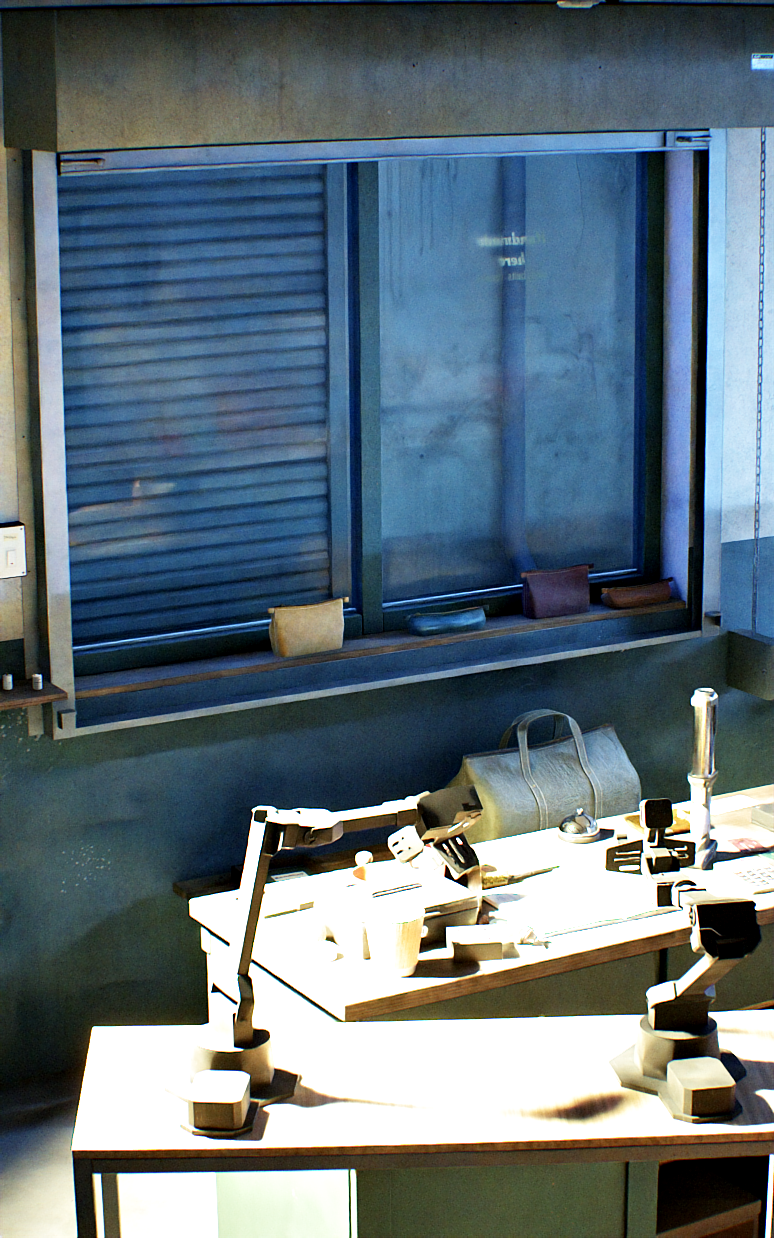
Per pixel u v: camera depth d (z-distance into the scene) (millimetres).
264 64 5499
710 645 6872
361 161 5970
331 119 5611
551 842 5005
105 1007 6158
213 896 4713
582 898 4658
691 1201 4968
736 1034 4080
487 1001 4362
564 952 4419
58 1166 5611
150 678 6058
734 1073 3906
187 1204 5430
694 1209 4934
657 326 6717
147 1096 3863
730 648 6890
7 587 5797
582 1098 3846
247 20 5462
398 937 4280
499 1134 3724
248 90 5493
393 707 6398
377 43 5627
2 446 5718
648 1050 3890
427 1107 3821
